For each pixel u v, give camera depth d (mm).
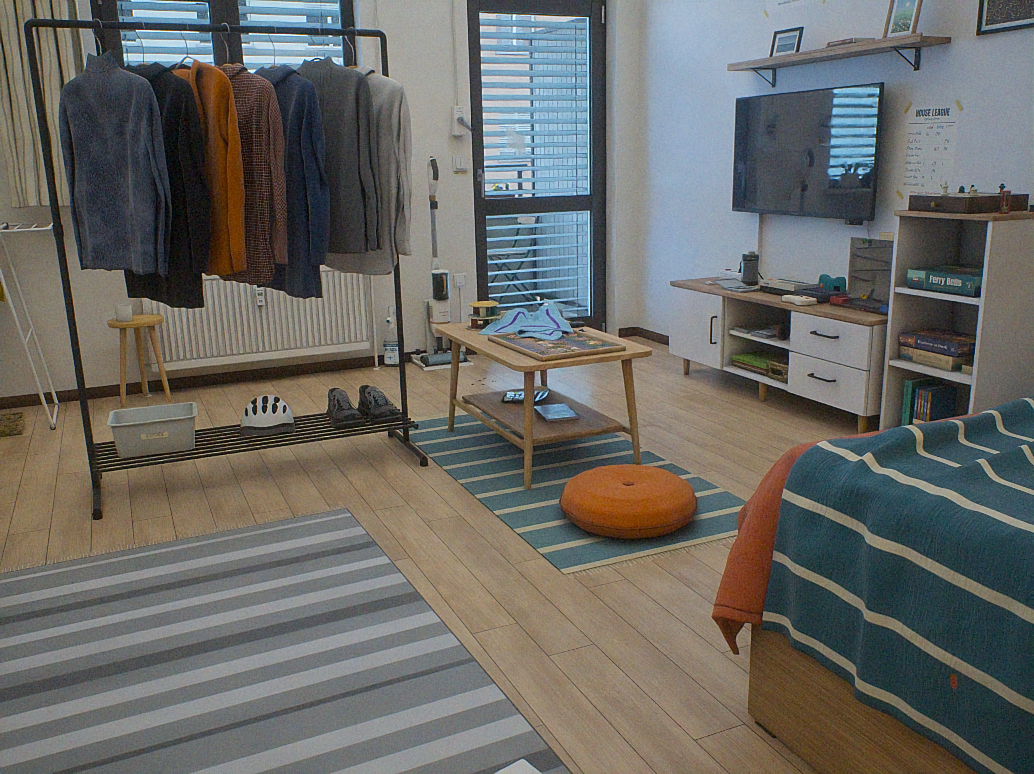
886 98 3854
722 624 1817
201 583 2574
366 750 1828
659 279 5627
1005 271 3145
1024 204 3261
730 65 4503
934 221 3502
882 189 3935
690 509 2836
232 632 2301
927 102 3668
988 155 3447
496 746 1830
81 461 3688
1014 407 1765
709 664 2114
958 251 3589
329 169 3311
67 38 4088
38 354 4540
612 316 5896
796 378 3974
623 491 2825
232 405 4484
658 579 2541
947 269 3404
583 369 5049
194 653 2207
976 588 1334
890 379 3590
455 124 5105
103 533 2958
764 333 4243
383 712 1952
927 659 1401
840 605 1567
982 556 1328
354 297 4996
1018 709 1261
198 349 4726
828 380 3749
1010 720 1274
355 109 3188
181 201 3040
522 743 1837
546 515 3001
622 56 5481
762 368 4272
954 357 3342
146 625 2347
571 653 2175
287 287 3366
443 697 2001
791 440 3726
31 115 4115
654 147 5497
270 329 4848
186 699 2018
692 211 5224
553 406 3642
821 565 1594
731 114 4799
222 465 3595
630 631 2269
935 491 1457
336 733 1884
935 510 1419
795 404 4250
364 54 4866
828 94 4031
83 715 1968
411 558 2715
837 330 3711
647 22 5401
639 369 5016
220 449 3295
